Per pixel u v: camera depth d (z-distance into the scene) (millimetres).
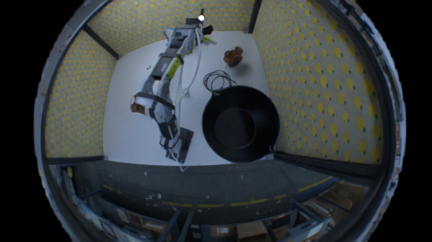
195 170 1554
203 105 707
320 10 118
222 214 1475
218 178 1543
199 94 715
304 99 383
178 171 1550
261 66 741
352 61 116
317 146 323
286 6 257
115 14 279
